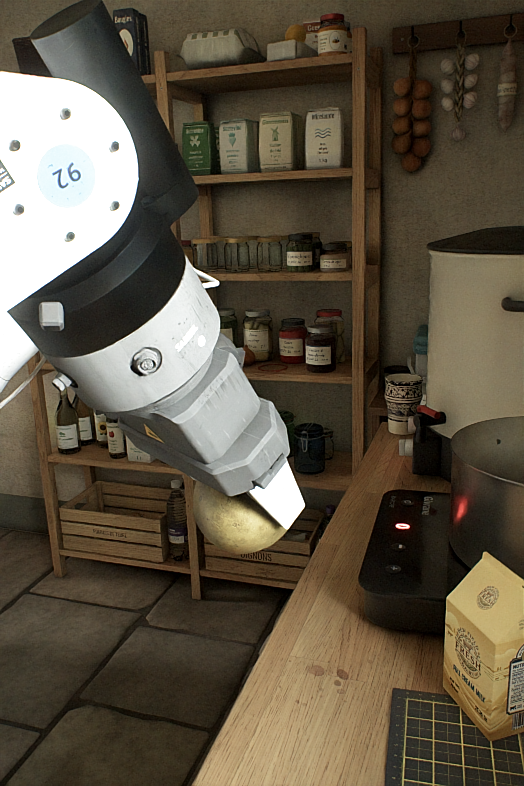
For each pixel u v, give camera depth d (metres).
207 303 0.353
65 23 0.279
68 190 0.256
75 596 2.525
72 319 0.303
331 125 1.924
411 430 1.356
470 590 0.658
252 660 2.139
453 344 1.105
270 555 2.340
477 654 0.629
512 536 0.741
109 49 0.286
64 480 2.910
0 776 1.731
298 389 2.457
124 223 0.309
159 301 0.317
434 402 1.181
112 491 2.808
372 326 2.271
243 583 2.570
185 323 0.332
